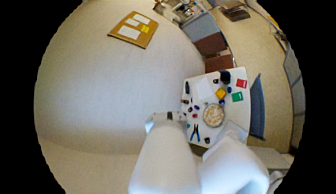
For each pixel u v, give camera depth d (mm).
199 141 633
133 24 498
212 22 689
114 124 494
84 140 321
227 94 520
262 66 582
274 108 442
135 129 601
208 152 284
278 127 342
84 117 343
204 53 879
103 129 435
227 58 736
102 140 420
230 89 469
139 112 628
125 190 189
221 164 59
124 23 435
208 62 966
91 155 316
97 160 306
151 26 636
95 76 390
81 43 237
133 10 448
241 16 560
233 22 827
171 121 146
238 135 384
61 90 198
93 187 109
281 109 334
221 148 77
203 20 709
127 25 461
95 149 369
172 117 177
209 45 720
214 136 542
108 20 322
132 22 484
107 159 370
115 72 489
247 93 391
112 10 288
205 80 700
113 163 359
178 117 186
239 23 706
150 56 678
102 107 439
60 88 189
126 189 198
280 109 350
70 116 261
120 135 517
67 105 245
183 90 911
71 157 165
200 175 69
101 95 432
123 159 449
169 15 826
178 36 952
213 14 1271
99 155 366
